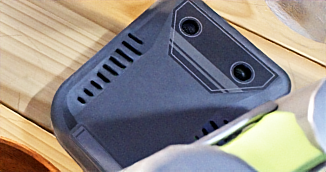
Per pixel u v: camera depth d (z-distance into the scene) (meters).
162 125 0.162
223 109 0.162
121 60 0.172
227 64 0.169
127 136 0.162
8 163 0.162
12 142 0.142
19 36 0.213
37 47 0.211
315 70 0.196
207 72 0.167
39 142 0.197
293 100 0.056
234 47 0.172
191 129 0.161
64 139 0.168
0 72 0.208
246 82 0.166
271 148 0.051
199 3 0.179
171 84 0.166
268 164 0.050
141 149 0.160
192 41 0.172
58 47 0.210
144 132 0.162
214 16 0.177
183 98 0.164
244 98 0.164
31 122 0.201
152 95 0.166
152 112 0.164
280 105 0.059
